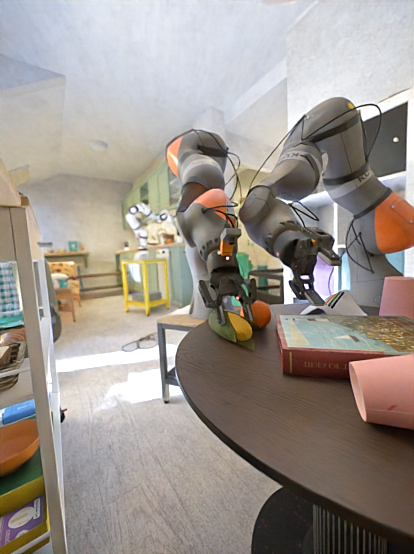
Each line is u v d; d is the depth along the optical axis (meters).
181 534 0.601
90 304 3.758
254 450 0.217
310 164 0.619
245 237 5.043
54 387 1.009
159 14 1.825
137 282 4.382
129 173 5.233
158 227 4.742
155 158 4.505
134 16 1.830
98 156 4.287
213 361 0.400
